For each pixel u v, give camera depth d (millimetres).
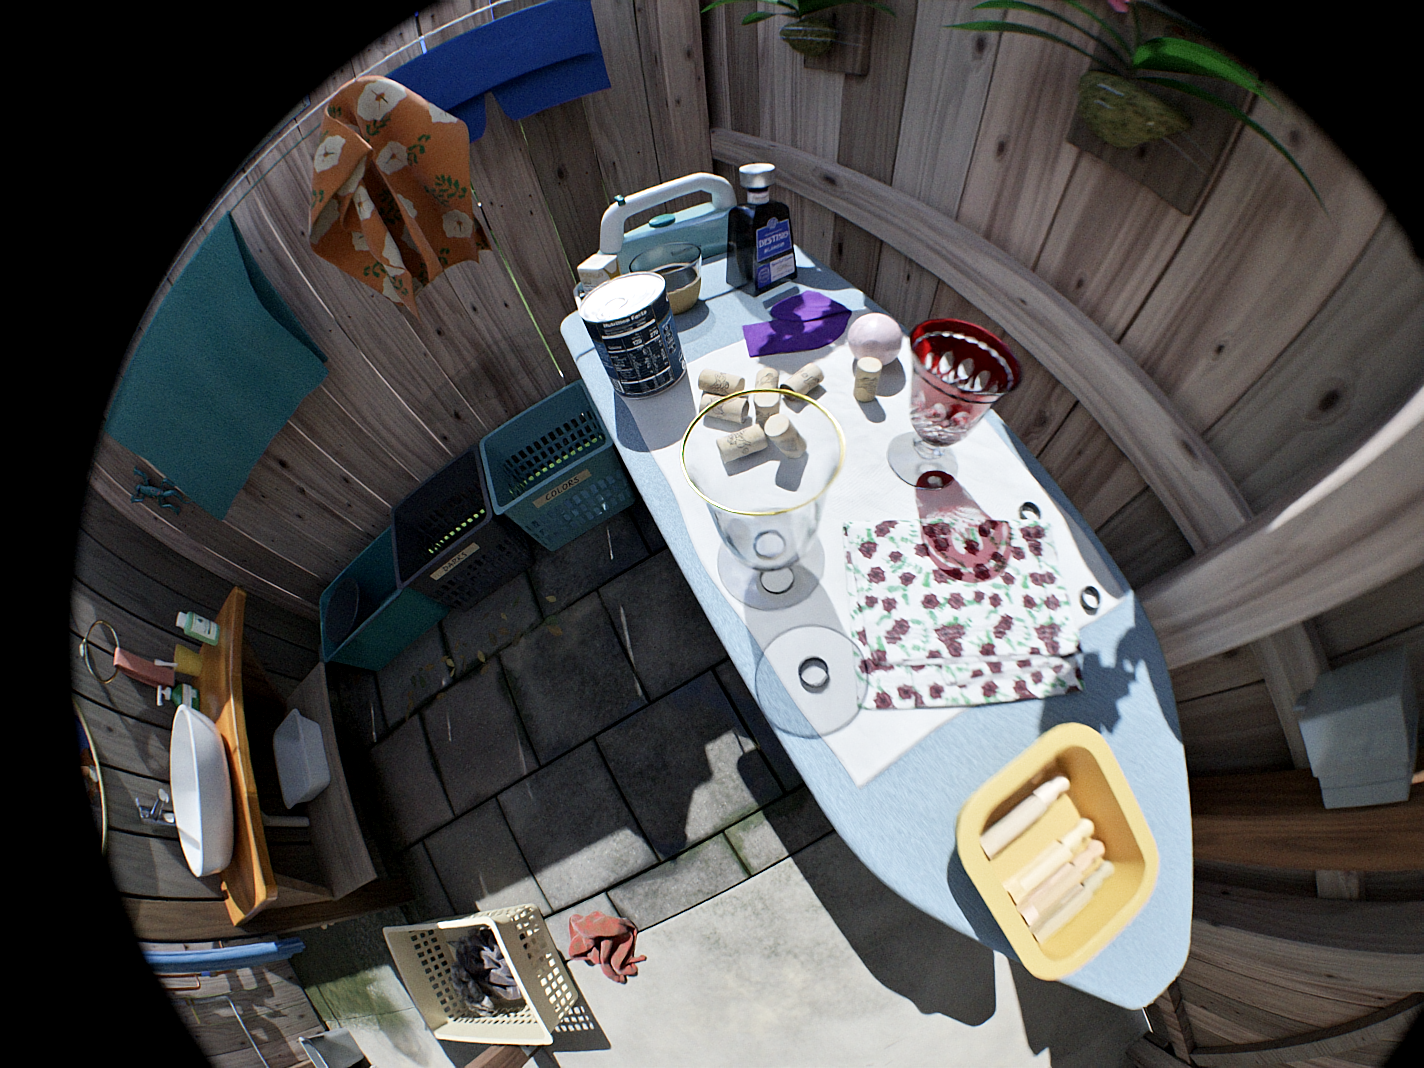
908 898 314
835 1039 960
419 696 1200
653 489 402
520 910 957
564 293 884
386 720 1171
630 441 418
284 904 446
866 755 342
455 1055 822
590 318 330
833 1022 978
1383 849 115
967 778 338
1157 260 241
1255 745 396
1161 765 338
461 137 226
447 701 1200
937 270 477
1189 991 635
